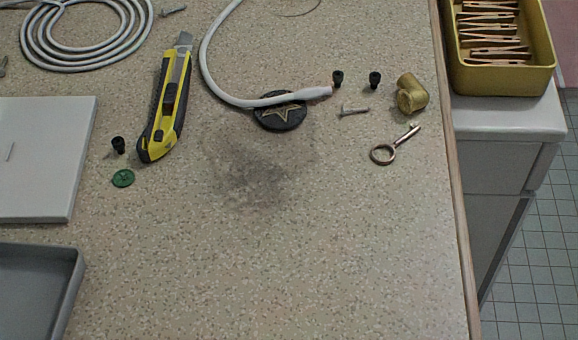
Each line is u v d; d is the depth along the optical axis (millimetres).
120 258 589
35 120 678
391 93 705
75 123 674
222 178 641
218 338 540
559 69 1987
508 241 917
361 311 552
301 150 660
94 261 588
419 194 624
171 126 655
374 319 547
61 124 674
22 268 582
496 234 905
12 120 679
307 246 592
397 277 570
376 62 735
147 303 561
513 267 1585
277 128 671
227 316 552
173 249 593
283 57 744
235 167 649
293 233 600
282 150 661
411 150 657
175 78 710
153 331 546
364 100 700
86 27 785
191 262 585
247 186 634
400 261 580
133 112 698
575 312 1510
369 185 631
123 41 768
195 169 649
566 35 2082
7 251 582
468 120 745
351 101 700
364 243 592
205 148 665
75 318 554
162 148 648
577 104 1904
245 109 696
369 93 706
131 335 544
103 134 680
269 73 729
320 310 553
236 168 648
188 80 707
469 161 782
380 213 611
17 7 811
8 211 609
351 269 576
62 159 645
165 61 713
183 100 680
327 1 803
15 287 571
